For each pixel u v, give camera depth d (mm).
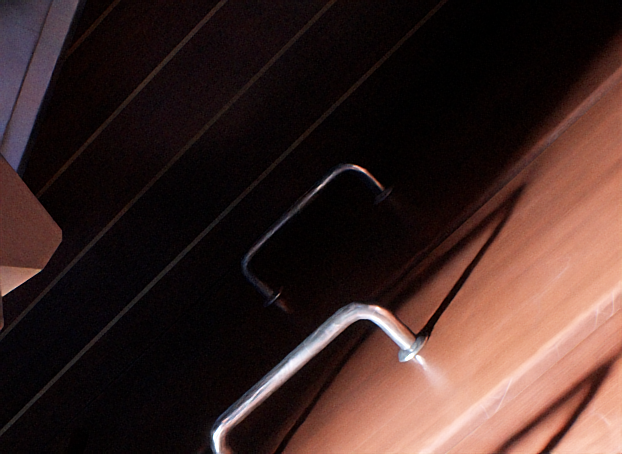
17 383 1150
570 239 482
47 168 1057
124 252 1081
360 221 762
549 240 499
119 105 1025
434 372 501
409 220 679
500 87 721
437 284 571
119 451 836
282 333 723
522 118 644
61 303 1110
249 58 994
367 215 758
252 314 813
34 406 1159
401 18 963
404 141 817
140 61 1007
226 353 794
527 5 811
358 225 759
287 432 593
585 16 682
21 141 906
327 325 537
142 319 1106
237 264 1071
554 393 404
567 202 511
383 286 640
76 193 1063
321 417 570
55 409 1157
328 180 758
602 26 642
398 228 686
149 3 985
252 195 1044
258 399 556
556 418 392
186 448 712
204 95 1012
